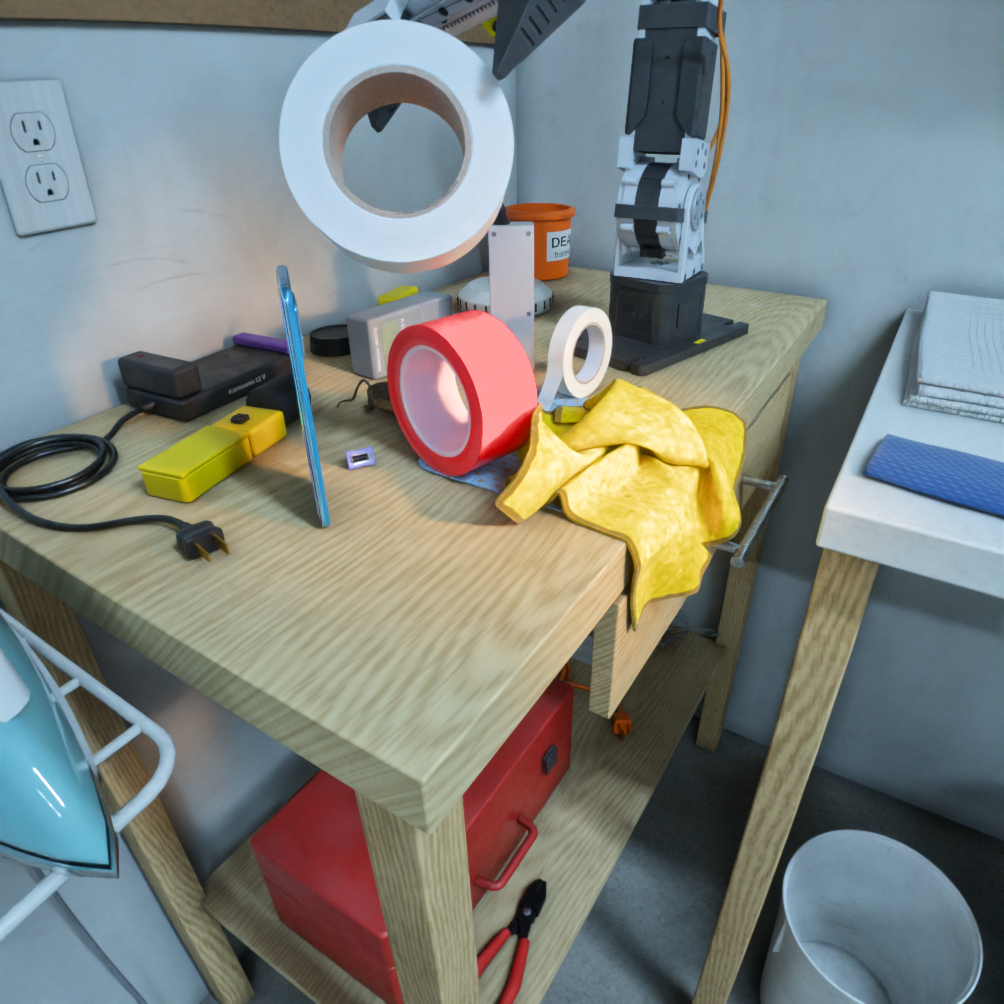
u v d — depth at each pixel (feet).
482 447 1.524
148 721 1.193
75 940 2.504
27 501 1.602
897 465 1.642
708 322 2.647
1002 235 2.666
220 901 2.777
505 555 1.398
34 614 1.896
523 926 2.653
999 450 1.771
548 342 2.569
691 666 3.928
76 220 1.880
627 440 1.616
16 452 1.738
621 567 1.445
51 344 1.930
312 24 2.332
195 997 3.179
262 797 3.245
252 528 1.497
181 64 2.021
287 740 1.127
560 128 3.449
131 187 2.002
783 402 2.664
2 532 1.509
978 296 2.806
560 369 1.963
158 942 2.884
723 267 3.330
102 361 2.073
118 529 1.500
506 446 1.598
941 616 3.500
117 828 1.020
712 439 1.831
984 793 3.801
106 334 2.061
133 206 2.023
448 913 1.314
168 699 2.623
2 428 1.875
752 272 3.267
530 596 1.284
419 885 1.189
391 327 2.229
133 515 1.550
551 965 2.559
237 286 2.414
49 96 1.730
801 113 2.860
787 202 3.047
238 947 3.369
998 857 3.776
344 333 2.521
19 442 1.924
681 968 3.348
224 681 1.161
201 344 2.354
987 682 3.514
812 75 2.775
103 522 1.489
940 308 2.664
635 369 2.251
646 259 2.482
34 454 1.794
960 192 2.680
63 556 1.412
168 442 1.880
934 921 2.883
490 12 1.234
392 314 2.219
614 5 3.054
